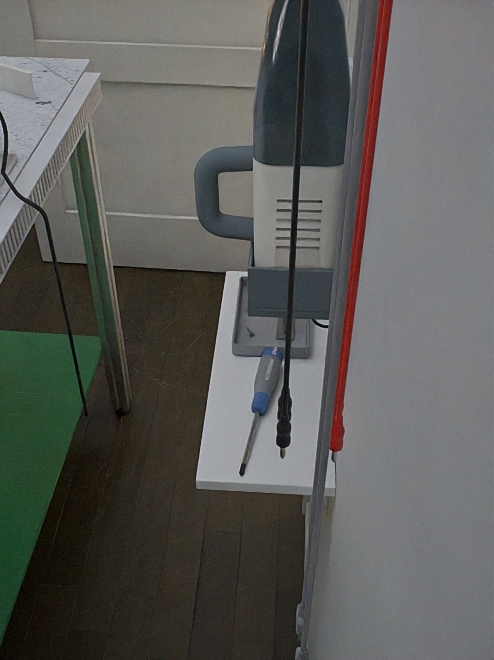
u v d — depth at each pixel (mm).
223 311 1157
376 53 342
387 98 578
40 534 1696
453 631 288
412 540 386
